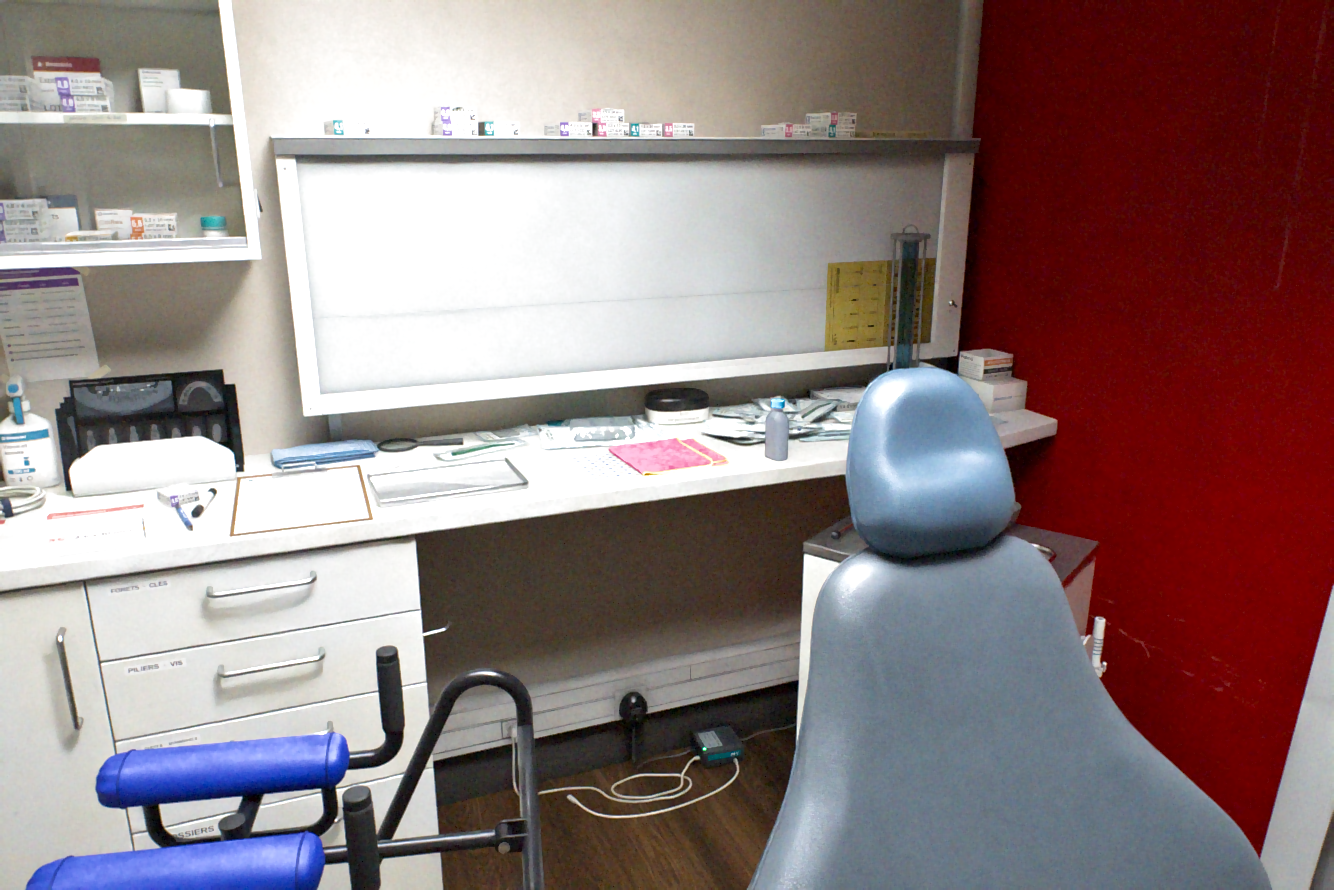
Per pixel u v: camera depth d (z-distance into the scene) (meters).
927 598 0.979
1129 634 2.178
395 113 1.974
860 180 2.281
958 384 1.008
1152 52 1.959
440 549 2.256
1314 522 1.758
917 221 2.369
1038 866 0.966
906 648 0.963
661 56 2.145
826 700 0.947
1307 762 1.645
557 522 2.348
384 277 1.941
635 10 2.098
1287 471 1.795
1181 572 2.032
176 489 1.768
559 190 2.025
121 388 1.805
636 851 2.261
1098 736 1.011
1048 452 2.344
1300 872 1.669
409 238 1.939
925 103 2.421
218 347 1.966
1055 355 2.289
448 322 2.011
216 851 1.006
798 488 2.584
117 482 1.803
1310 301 1.721
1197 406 1.954
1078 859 0.978
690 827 2.341
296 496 1.781
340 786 1.803
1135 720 2.189
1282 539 1.818
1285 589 1.824
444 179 1.934
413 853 1.143
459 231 1.971
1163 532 2.063
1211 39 1.839
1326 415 1.717
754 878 0.919
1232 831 1.020
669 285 2.172
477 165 1.951
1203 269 1.908
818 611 0.975
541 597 2.386
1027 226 2.326
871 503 0.968
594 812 2.386
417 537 2.228
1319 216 1.690
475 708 2.337
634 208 2.095
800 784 0.934
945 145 2.312
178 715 1.658
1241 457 1.877
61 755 1.603
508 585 2.344
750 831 2.327
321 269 1.893
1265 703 1.888
